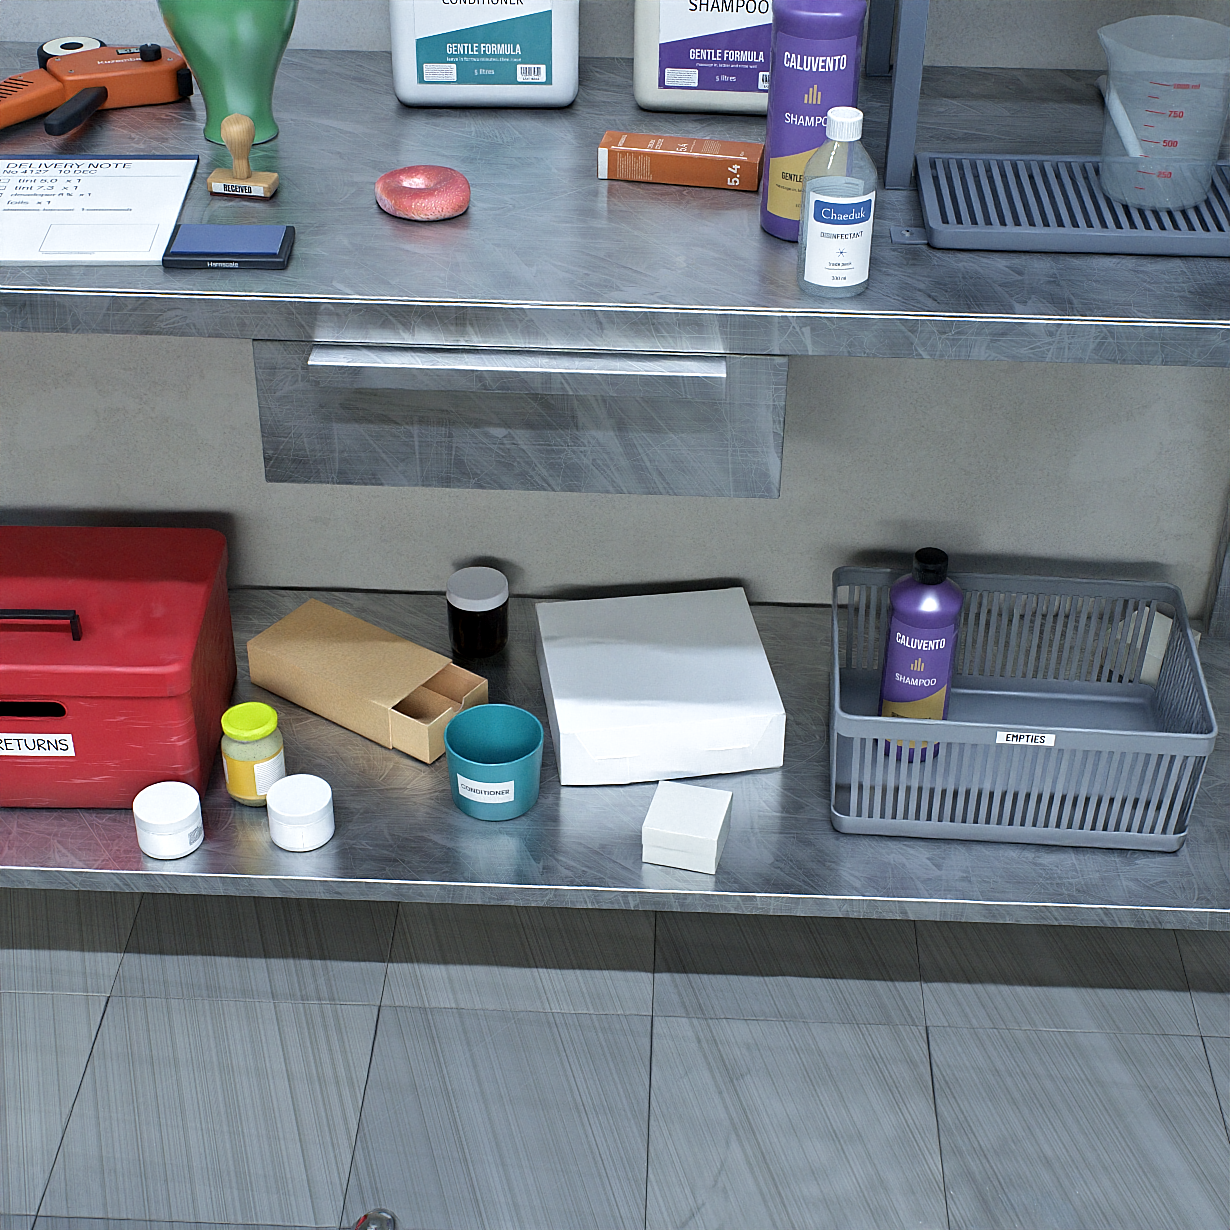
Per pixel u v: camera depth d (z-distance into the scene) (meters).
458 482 1.878
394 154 2.023
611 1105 2.205
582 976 2.361
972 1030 2.301
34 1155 2.139
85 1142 2.154
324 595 2.631
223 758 2.259
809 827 2.275
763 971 2.372
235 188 1.925
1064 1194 2.115
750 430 1.836
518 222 1.896
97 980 2.346
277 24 1.958
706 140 1.980
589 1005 2.324
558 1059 2.257
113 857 2.219
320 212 1.908
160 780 2.256
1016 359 1.779
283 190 1.948
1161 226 1.899
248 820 2.271
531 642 2.553
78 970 2.359
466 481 1.877
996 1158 2.153
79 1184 2.109
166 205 1.903
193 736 2.236
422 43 2.071
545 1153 2.150
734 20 2.049
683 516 2.607
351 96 2.147
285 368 1.817
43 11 2.264
